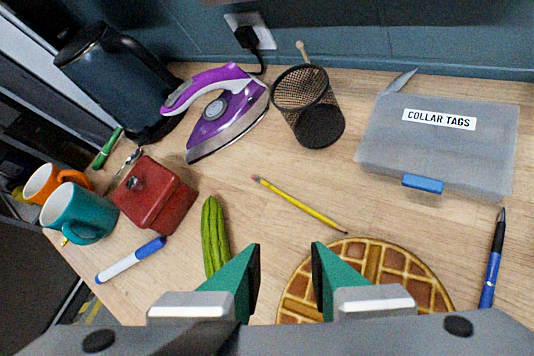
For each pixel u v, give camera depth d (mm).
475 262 269
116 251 449
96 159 591
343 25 417
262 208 395
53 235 536
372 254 277
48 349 50
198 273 373
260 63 548
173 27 615
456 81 393
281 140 452
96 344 50
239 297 91
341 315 69
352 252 284
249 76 464
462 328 54
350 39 436
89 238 422
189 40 636
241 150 471
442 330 56
